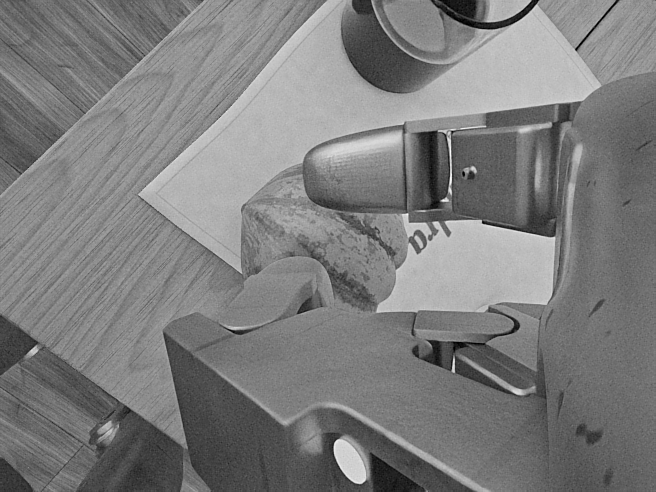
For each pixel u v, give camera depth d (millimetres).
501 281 322
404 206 111
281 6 272
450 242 309
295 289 77
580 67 331
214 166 265
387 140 107
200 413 61
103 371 255
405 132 106
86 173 248
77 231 248
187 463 1030
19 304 242
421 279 305
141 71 253
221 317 68
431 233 305
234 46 266
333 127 283
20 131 912
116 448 486
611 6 343
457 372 113
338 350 54
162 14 973
